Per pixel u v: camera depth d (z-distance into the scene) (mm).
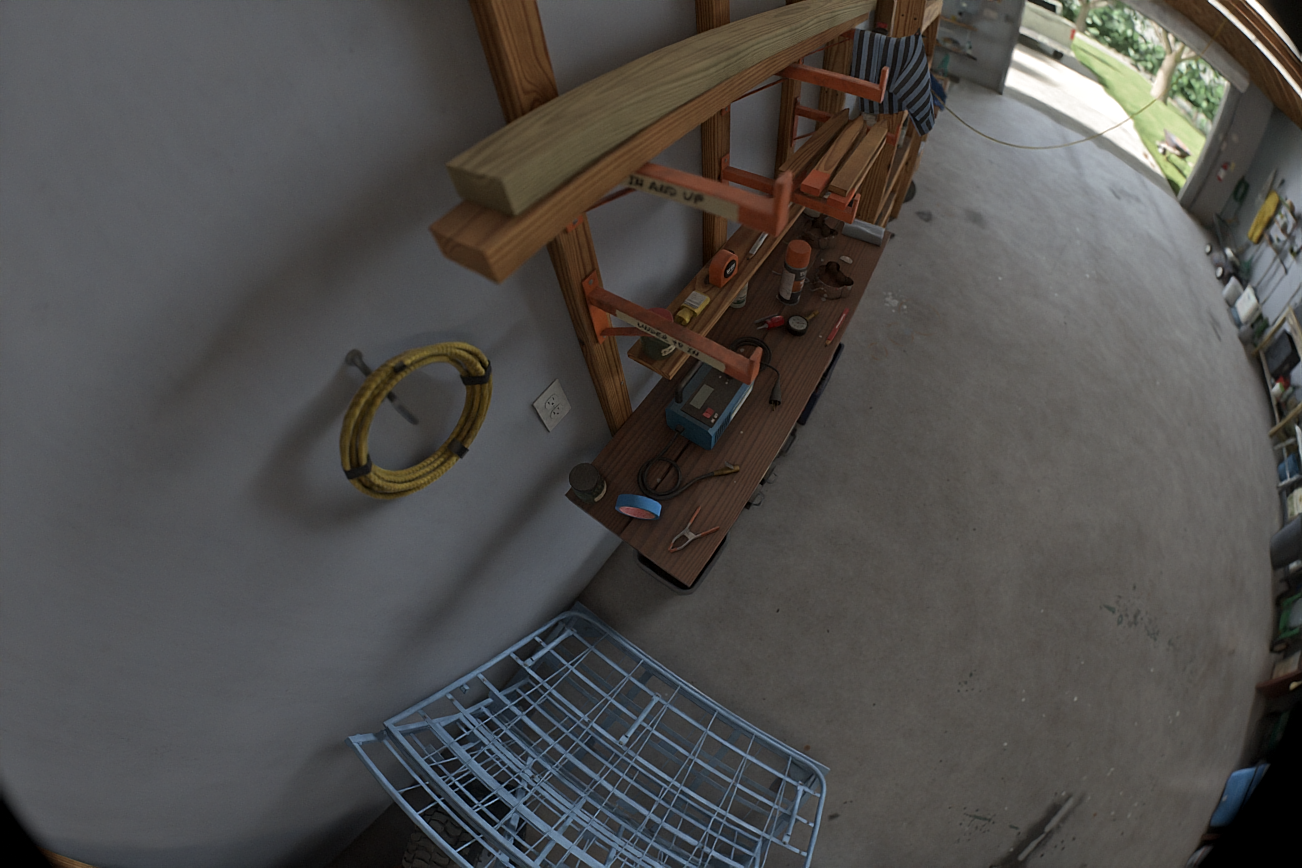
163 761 276
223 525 366
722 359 598
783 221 378
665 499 959
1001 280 2292
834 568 1594
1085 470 1525
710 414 940
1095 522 1368
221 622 386
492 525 878
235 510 376
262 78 229
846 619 1470
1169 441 1406
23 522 128
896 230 2643
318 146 307
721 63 448
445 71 365
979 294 2251
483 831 616
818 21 587
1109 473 1468
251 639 438
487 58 387
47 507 159
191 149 210
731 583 1633
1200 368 1547
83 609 193
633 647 1430
